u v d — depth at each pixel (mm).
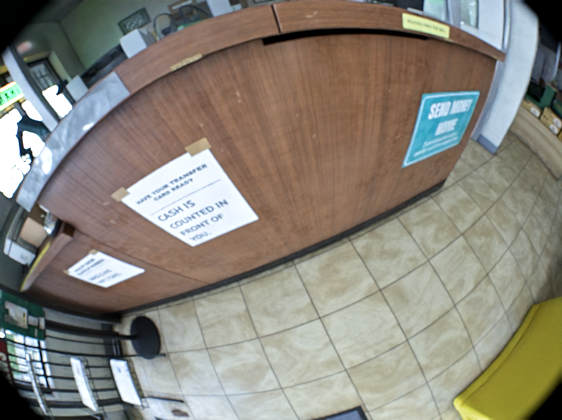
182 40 118
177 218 395
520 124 820
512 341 277
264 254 737
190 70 172
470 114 421
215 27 118
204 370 650
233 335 751
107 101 130
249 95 237
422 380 423
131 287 599
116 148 208
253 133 298
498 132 781
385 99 309
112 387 415
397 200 795
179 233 441
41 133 240
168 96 189
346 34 178
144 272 536
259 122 284
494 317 441
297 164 397
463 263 670
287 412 474
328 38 182
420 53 212
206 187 357
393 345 578
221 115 249
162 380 607
